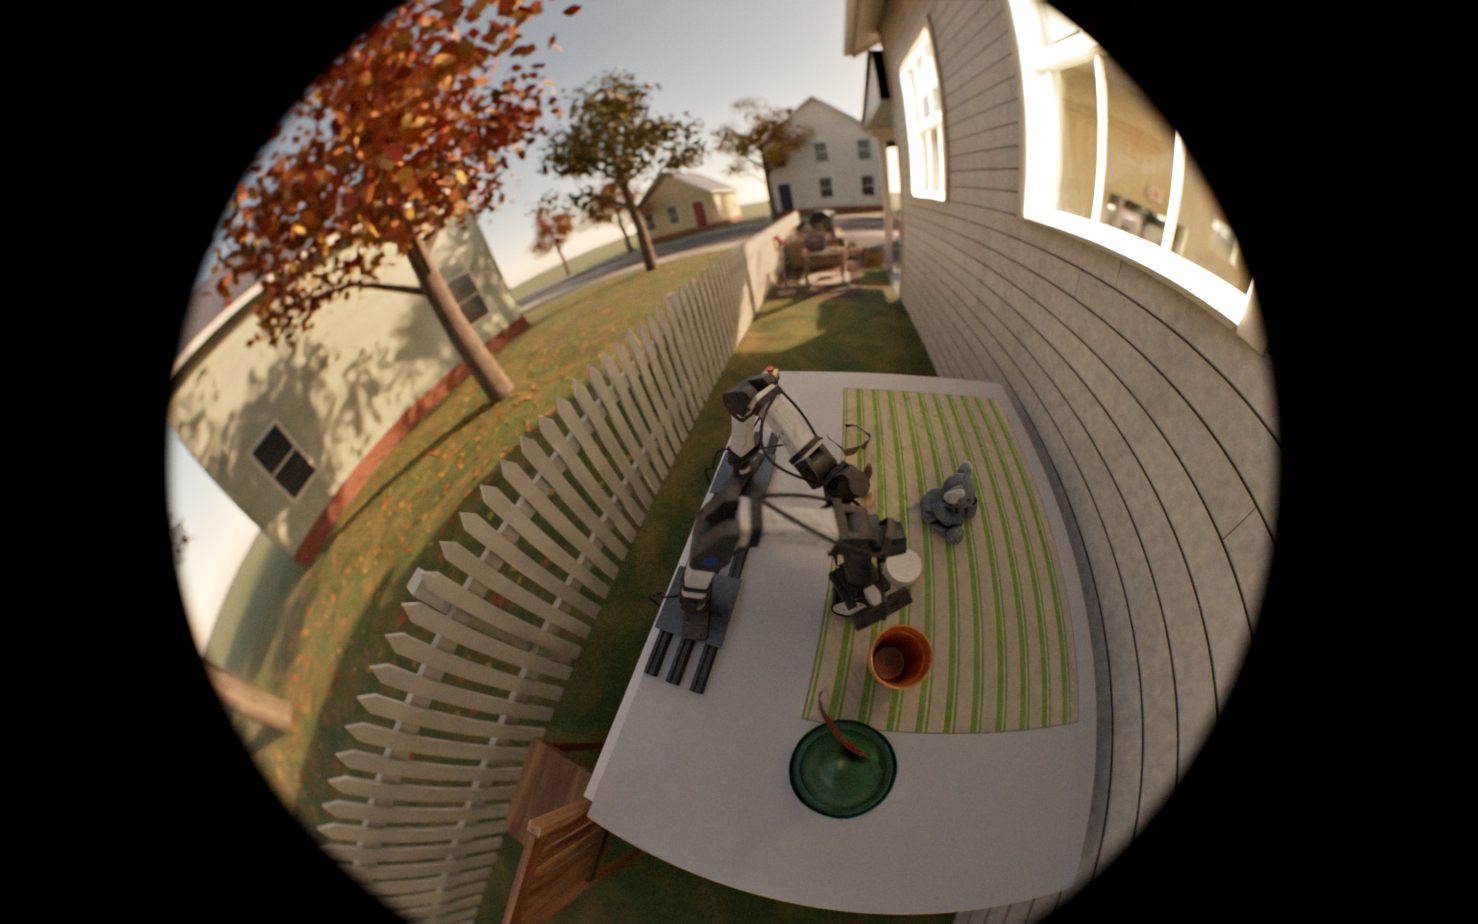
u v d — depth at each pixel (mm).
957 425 1034
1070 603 483
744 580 843
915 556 720
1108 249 334
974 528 748
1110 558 441
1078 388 634
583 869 377
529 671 1084
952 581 671
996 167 761
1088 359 563
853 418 1195
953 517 736
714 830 392
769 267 4679
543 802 577
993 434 954
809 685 606
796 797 424
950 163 1214
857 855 287
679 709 622
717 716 596
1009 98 405
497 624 953
